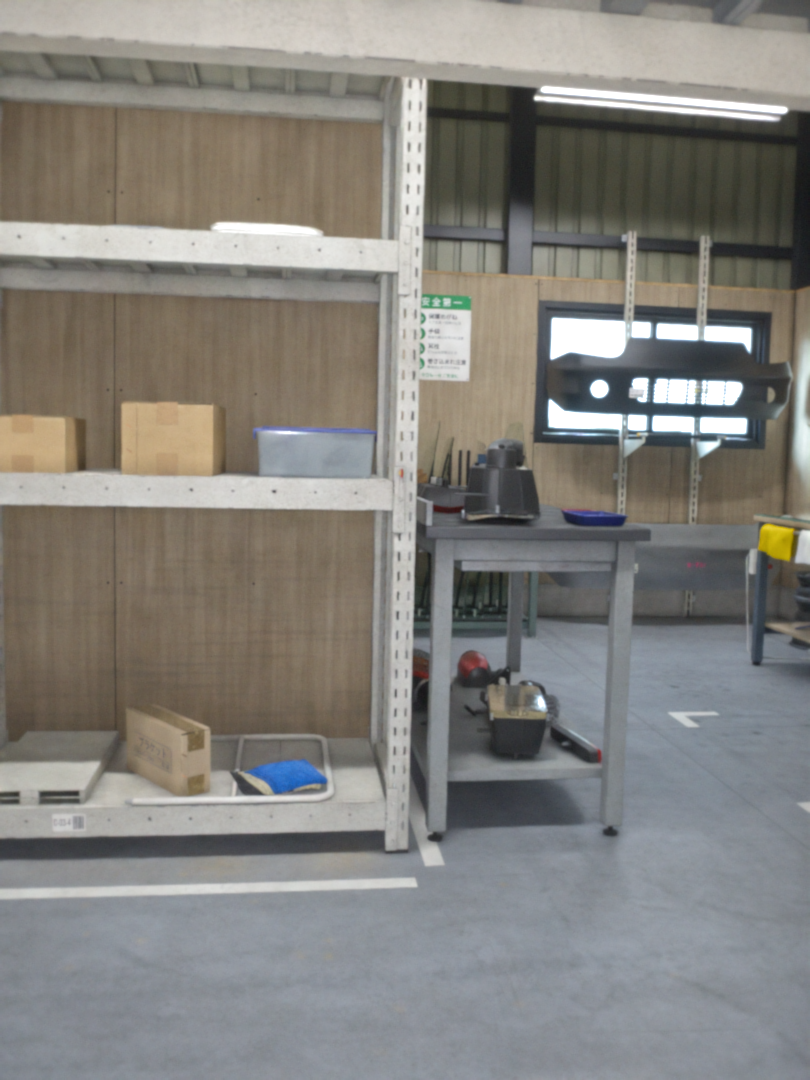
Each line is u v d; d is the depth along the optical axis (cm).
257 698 301.8
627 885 233.3
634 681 444.0
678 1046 169.1
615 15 117.6
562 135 600.7
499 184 598.4
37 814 235.8
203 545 295.3
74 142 279.5
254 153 286.6
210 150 284.8
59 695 293.7
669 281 618.8
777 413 589.5
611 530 251.7
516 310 592.0
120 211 283.1
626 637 258.1
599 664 478.0
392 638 243.6
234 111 276.5
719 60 119.9
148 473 236.4
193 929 206.6
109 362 286.6
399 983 187.8
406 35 114.6
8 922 206.7
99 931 204.4
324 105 278.7
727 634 566.0
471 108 591.8
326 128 288.7
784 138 614.8
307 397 295.3
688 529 576.2
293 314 292.5
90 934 203.0
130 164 282.2
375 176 291.9
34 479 228.5
